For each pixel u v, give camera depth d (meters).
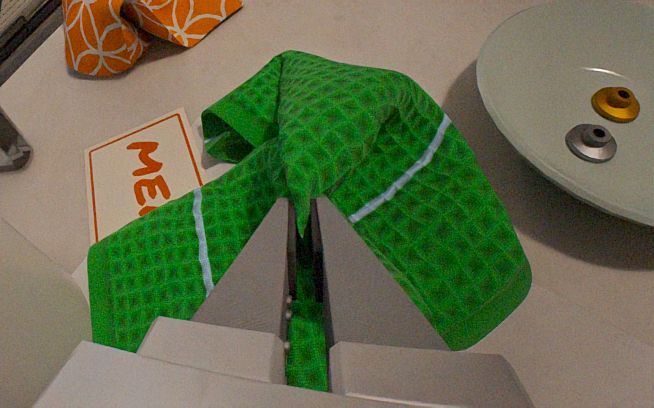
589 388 0.074
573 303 0.087
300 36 0.213
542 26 0.123
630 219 0.075
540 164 0.096
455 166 0.113
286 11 0.231
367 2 0.202
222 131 0.196
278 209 0.105
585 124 0.105
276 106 0.163
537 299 0.093
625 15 0.103
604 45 0.110
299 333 0.115
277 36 0.222
